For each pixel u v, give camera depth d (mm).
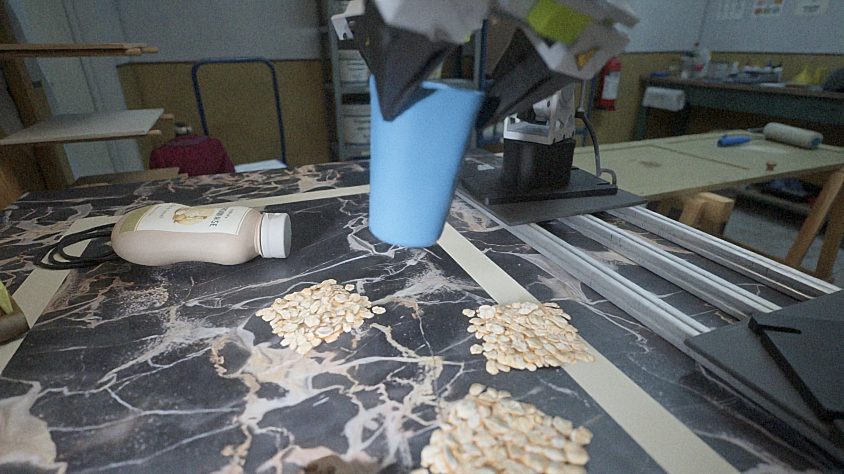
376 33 187
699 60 3354
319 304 411
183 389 320
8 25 1018
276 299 423
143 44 1120
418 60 197
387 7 166
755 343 323
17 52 840
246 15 2451
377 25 181
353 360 348
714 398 309
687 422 290
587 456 262
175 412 300
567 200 612
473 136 2886
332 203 685
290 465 262
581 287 448
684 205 1340
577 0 184
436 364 343
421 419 293
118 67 2064
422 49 190
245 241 467
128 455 269
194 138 1571
